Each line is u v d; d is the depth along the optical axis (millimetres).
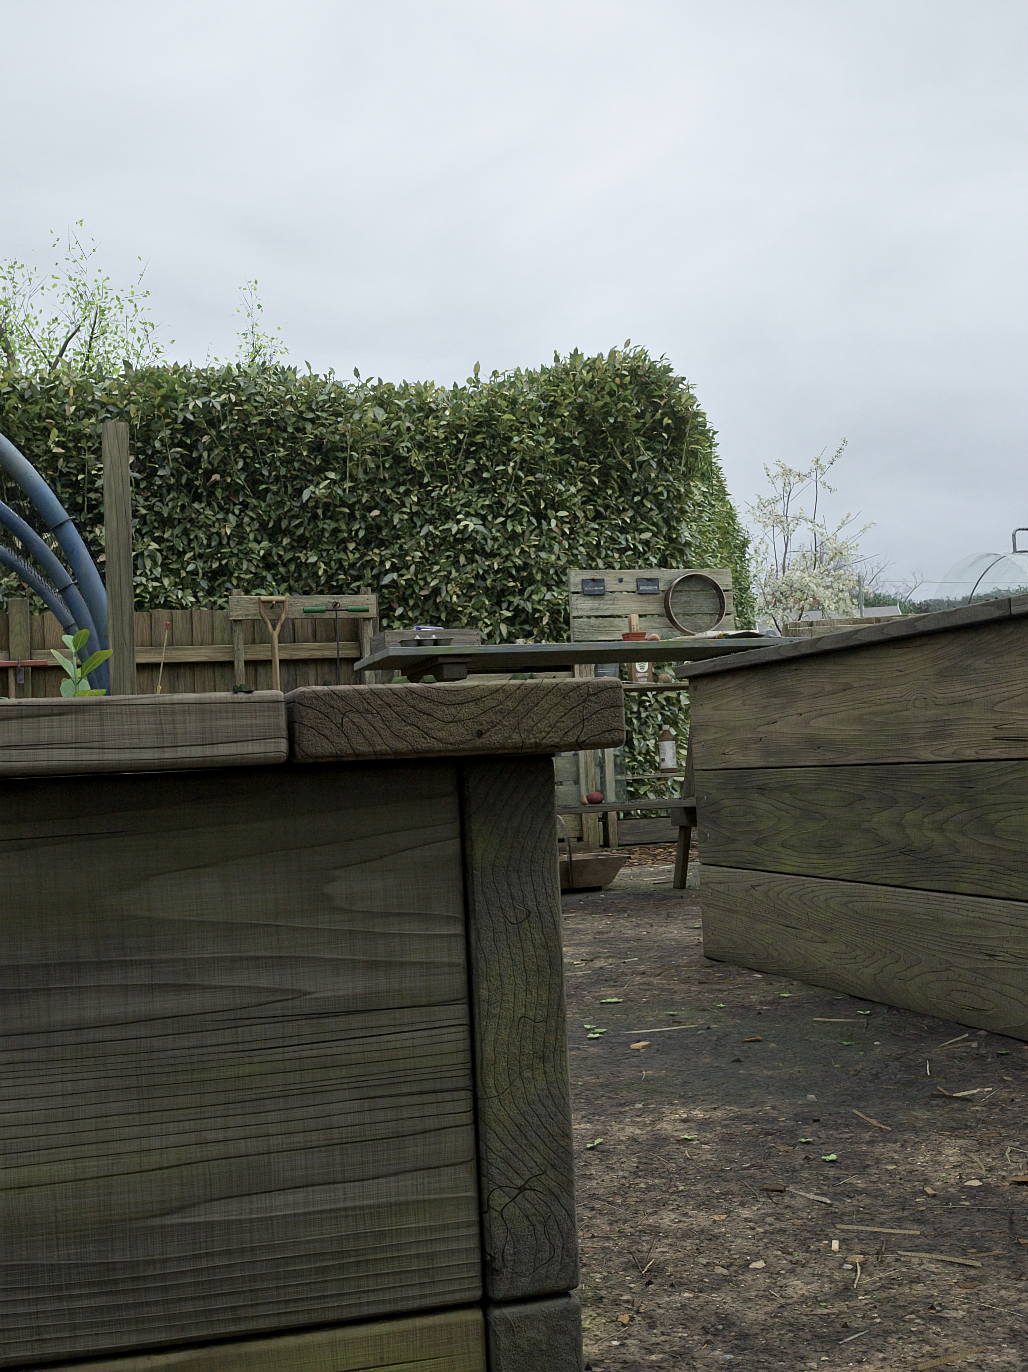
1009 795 2097
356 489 8669
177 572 8515
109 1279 535
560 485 8974
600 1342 1071
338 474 8648
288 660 7172
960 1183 1417
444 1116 574
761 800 2874
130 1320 536
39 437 8189
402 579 8762
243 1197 550
